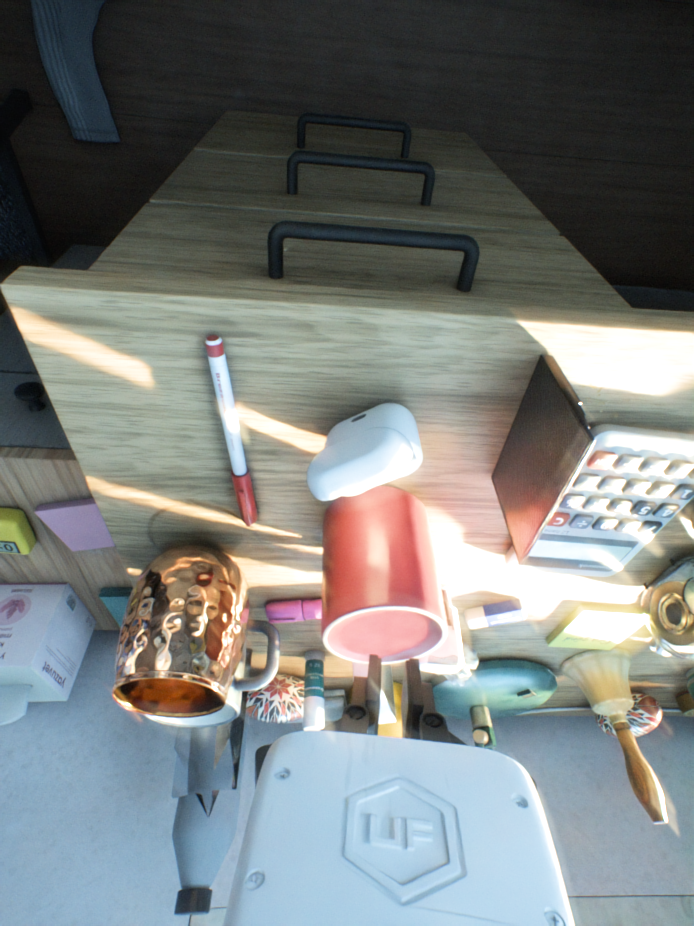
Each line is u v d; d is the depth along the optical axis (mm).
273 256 308
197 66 748
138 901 550
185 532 379
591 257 975
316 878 135
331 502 359
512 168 858
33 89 764
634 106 803
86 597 683
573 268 378
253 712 537
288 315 253
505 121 809
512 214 466
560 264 382
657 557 425
